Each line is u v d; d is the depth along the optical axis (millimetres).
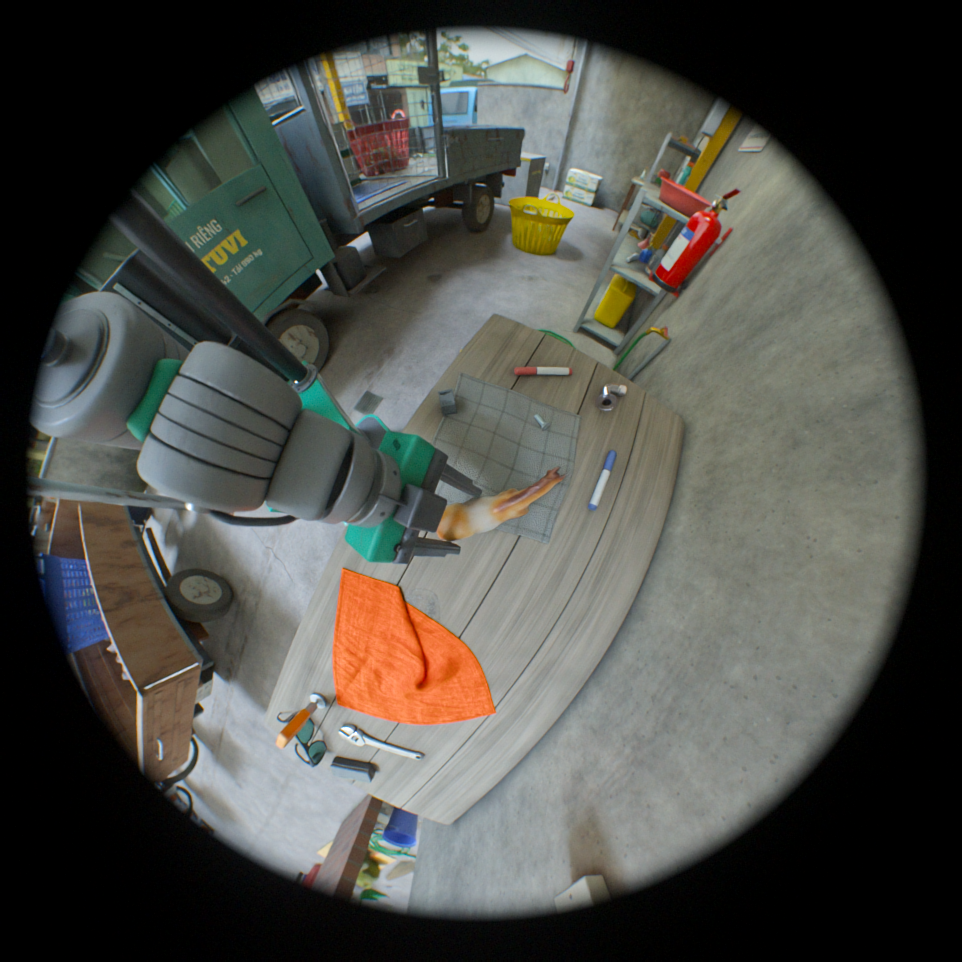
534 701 324
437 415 445
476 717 314
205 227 289
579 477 422
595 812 111
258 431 76
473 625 363
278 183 378
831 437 106
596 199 2368
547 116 1257
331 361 1428
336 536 1171
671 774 95
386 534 165
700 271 519
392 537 171
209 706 752
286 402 88
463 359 475
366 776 235
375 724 301
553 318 1528
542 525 401
